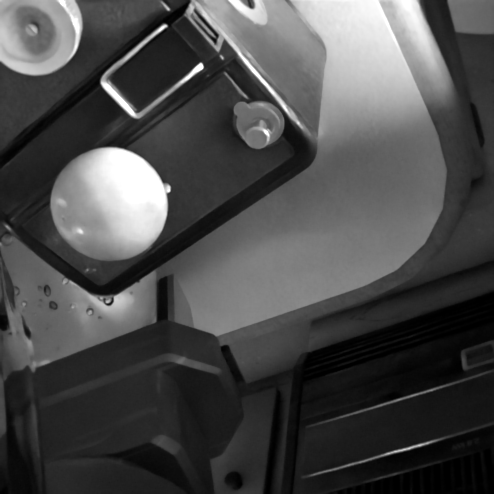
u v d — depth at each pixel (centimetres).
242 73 29.2
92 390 32.9
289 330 150.1
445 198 41.4
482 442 106.9
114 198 28.0
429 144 39.8
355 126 39.7
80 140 29.8
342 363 132.2
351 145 40.3
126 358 33.4
